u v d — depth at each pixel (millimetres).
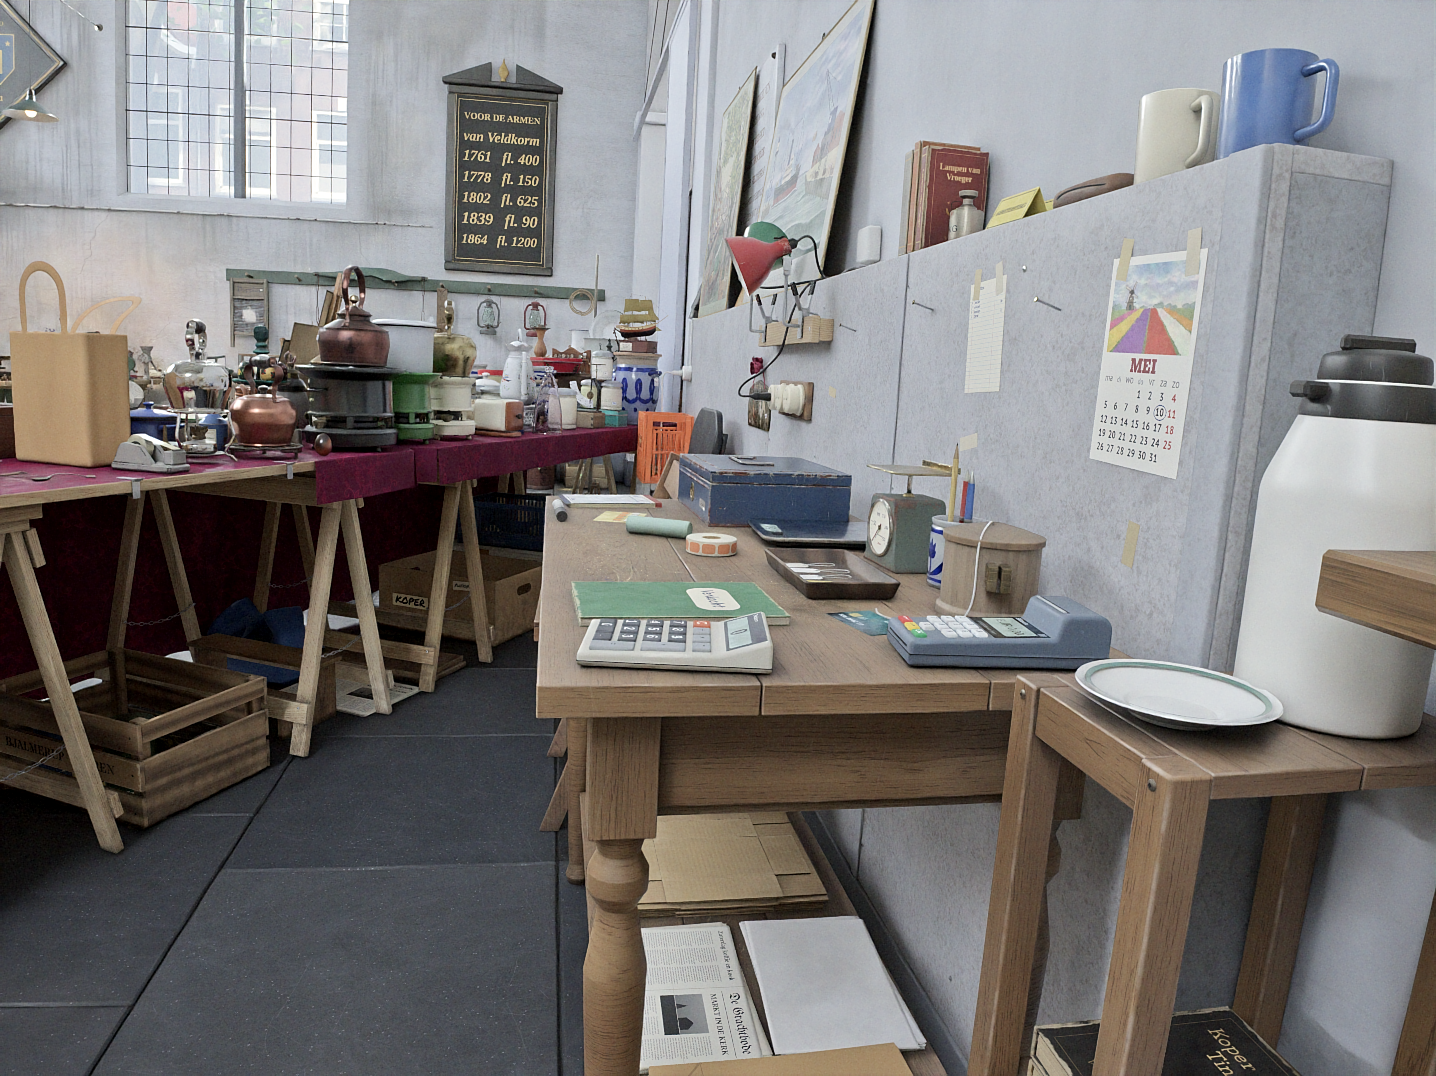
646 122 7519
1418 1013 657
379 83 7422
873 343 1692
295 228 7497
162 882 1725
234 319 7457
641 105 7805
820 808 872
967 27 1590
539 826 2046
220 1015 1382
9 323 7230
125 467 1821
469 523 2941
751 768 836
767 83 3026
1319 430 638
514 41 7546
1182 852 565
